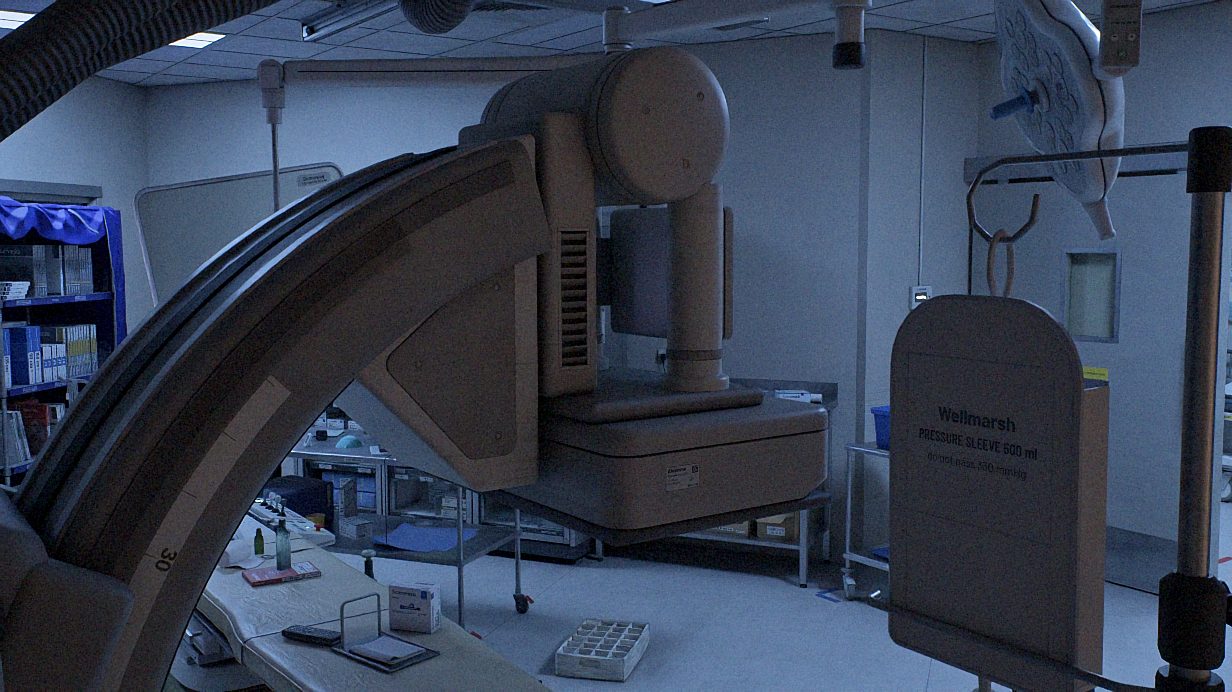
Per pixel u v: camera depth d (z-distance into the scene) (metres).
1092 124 2.664
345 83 2.942
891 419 0.933
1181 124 5.714
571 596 5.856
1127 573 5.988
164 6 1.466
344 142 7.685
